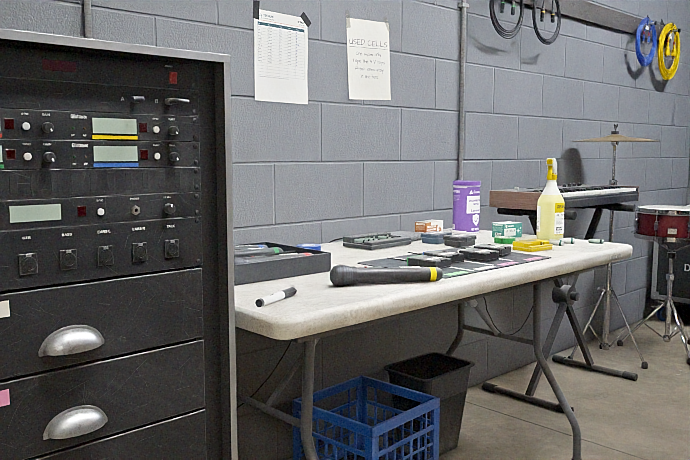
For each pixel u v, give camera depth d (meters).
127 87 1.111
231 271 1.245
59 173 1.047
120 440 1.154
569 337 3.669
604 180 3.799
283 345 2.293
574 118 3.512
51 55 1.024
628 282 4.124
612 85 3.771
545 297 3.459
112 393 1.137
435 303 1.578
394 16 2.532
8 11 1.621
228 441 1.286
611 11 3.655
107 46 1.052
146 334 1.171
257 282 1.630
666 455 2.375
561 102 3.410
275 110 2.189
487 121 2.990
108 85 1.089
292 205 2.270
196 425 1.256
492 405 2.845
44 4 1.676
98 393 1.120
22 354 1.031
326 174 2.363
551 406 2.784
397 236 2.370
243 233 2.143
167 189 1.175
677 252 4.126
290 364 2.322
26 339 1.033
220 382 1.288
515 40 3.087
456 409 2.381
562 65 3.387
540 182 3.335
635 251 4.156
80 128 1.063
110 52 1.085
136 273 1.156
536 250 2.135
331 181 2.382
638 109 4.022
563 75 3.402
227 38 2.044
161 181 1.166
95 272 1.099
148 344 1.175
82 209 1.075
